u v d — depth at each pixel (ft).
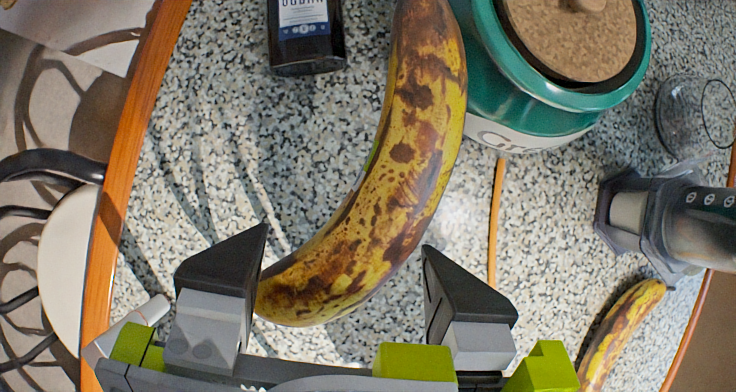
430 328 0.569
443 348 0.427
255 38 1.220
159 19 1.185
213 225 1.248
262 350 1.279
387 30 1.239
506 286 1.307
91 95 4.476
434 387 0.381
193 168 1.234
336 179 1.259
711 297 3.852
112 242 1.221
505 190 1.287
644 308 1.223
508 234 1.296
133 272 1.242
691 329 1.361
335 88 1.242
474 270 1.298
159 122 1.219
